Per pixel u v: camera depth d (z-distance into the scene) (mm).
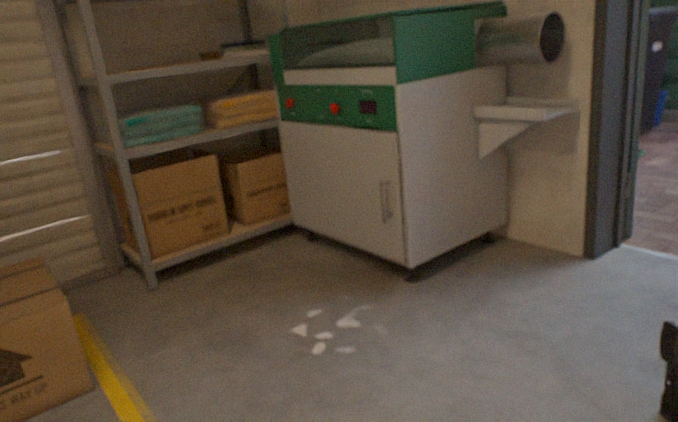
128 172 2117
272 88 2918
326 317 1895
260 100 2438
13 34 2105
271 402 1483
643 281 1881
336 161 2153
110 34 2366
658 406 1301
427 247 2025
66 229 2339
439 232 2051
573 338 1606
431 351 1626
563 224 2144
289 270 2317
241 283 2247
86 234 2400
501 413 1340
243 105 2396
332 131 2117
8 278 1747
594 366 1472
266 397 1507
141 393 1592
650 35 3492
